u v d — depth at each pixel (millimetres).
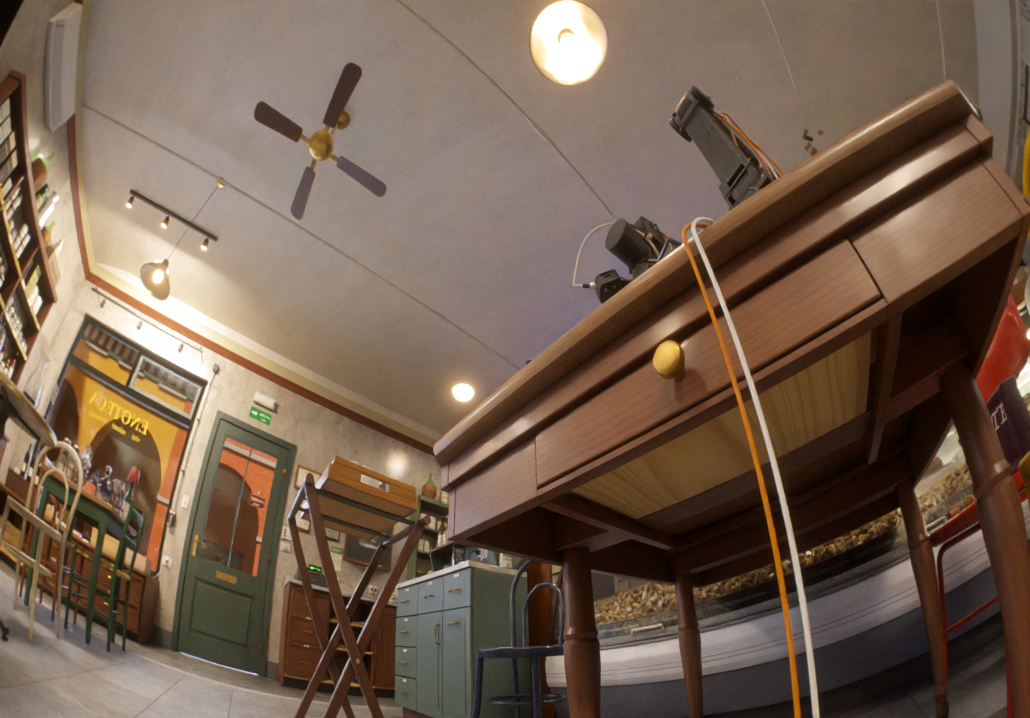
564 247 3253
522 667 2044
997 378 505
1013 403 377
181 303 2808
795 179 275
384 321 3767
